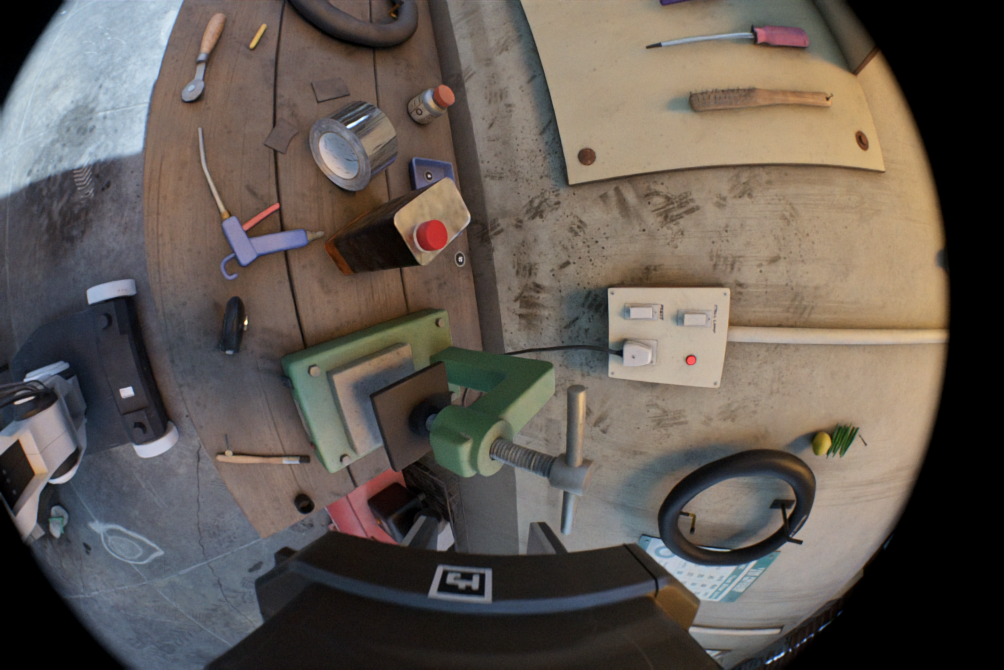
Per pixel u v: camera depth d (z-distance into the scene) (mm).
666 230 383
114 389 452
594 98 381
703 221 336
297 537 1028
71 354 337
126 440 464
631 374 430
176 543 569
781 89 157
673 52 259
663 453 444
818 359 212
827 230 177
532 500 722
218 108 259
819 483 172
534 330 605
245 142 300
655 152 346
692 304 341
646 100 325
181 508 648
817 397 210
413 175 509
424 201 305
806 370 231
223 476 277
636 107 340
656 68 291
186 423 752
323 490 392
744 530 293
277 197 349
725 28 175
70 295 394
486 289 669
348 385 352
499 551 912
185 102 219
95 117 341
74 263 403
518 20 420
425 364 482
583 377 547
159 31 411
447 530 693
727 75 216
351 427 352
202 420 269
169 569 481
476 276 680
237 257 298
